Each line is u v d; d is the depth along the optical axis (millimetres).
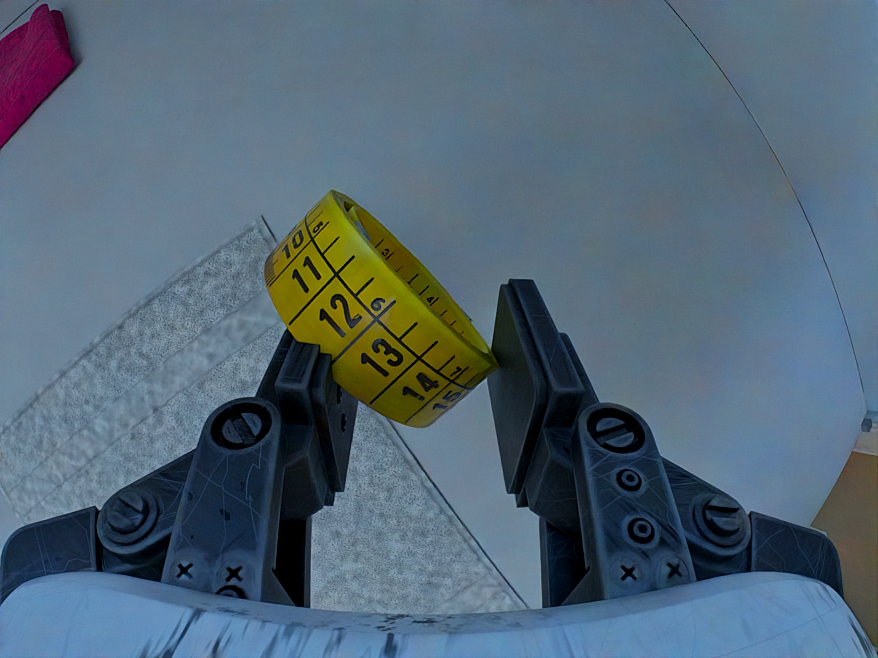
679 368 390
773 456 423
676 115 401
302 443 60
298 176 326
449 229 348
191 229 310
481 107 357
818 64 294
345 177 334
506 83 362
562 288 366
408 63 345
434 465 343
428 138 347
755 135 431
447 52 352
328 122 331
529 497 69
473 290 351
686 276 394
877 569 882
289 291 69
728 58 402
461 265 350
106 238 294
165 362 300
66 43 268
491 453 352
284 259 74
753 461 415
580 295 369
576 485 54
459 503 346
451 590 339
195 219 310
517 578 355
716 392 401
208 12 309
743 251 414
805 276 442
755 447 415
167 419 299
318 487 65
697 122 408
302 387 59
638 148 388
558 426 64
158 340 299
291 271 71
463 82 354
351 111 335
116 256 296
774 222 430
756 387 415
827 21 245
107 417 288
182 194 308
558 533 65
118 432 290
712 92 418
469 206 352
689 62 412
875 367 439
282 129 324
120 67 292
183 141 308
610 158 380
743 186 419
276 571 57
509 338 83
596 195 376
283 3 323
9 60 234
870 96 256
